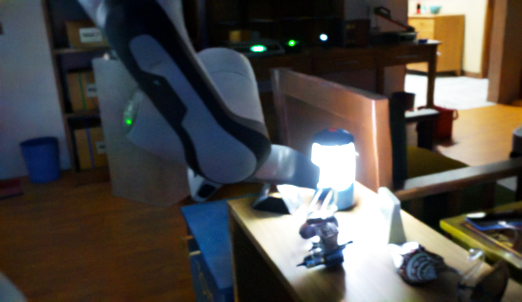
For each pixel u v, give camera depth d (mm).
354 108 1262
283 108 1804
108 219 2637
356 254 855
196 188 706
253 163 535
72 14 3256
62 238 2445
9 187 3195
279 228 966
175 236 2400
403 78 4352
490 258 1166
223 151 513
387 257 841
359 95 1230
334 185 1022
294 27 3694
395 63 3387
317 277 791
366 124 1205
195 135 501
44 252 2312
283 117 1814
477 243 1172
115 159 2864
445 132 3791
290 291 778
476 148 3508
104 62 2671
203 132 498
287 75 1668
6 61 3192
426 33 6299
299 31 3718
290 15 3657
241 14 3482
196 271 1699
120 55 433
